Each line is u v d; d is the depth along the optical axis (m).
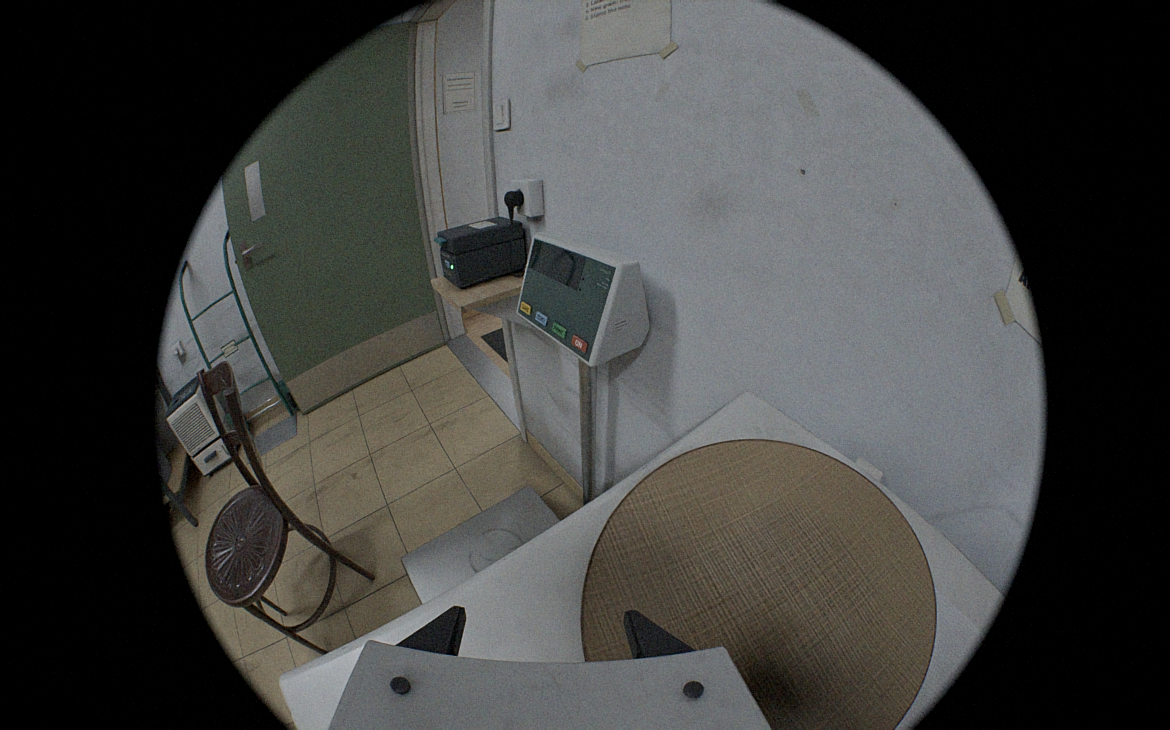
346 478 1.293
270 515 0.636
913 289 0.255
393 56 0.816
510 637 0.215
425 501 1.248
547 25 0.386
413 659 0.079
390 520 1.169
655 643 0.127
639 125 0.418
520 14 0.397
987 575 0.226
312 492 1.214
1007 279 0.147
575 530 0.286
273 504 0.600
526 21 0.404
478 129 1.580
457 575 0.933
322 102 0.754
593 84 0.424
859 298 0.315
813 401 0.425
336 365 1.603
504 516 1.099
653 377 0.679
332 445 1.428
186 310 0.769
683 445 0.359
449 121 1.438
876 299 0.298
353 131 0.983
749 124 0.303
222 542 0.532
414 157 1.322
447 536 1.028
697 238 0.458
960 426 0.254
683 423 0.667
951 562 0.222
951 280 0.211
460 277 0.741
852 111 0.200
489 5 0.405
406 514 1.197
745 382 0.510
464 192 1.800
